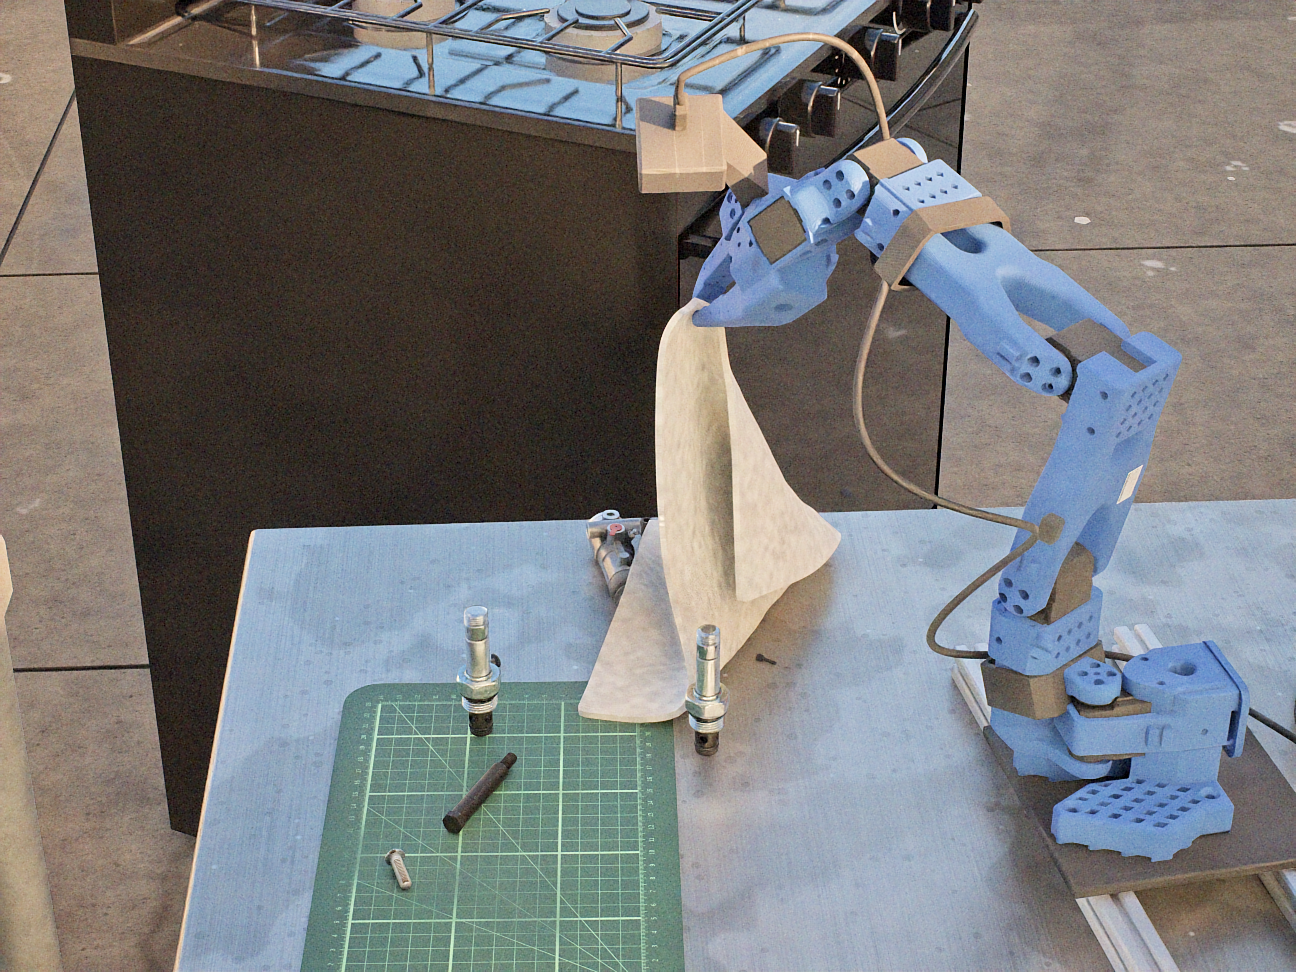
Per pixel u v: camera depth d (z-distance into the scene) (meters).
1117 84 4.571
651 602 1.331
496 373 2.033
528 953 1.099
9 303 3.714
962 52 2.381
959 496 3.180
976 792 1.211
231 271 2.112
